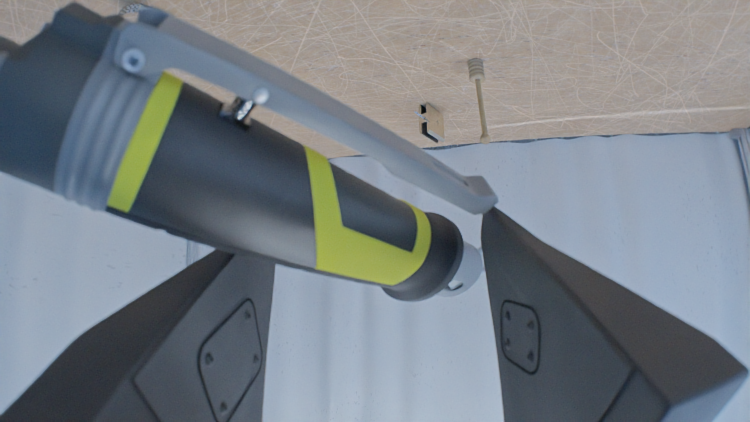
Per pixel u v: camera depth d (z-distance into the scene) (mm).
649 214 482
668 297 443
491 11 284
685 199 459
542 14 275
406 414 582
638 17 241
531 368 64
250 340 77
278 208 59
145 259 716
